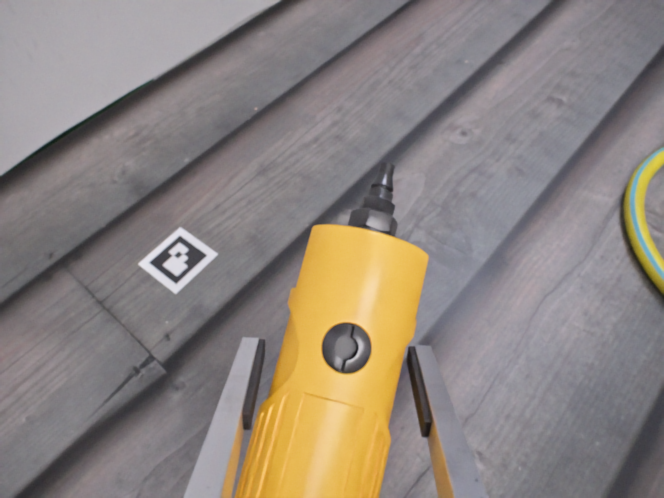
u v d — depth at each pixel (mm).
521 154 471
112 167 489
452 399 344
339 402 128
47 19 452
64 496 322
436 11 614
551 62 546
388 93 531
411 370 151
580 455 320
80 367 372
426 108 514
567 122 492
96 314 397
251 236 433
